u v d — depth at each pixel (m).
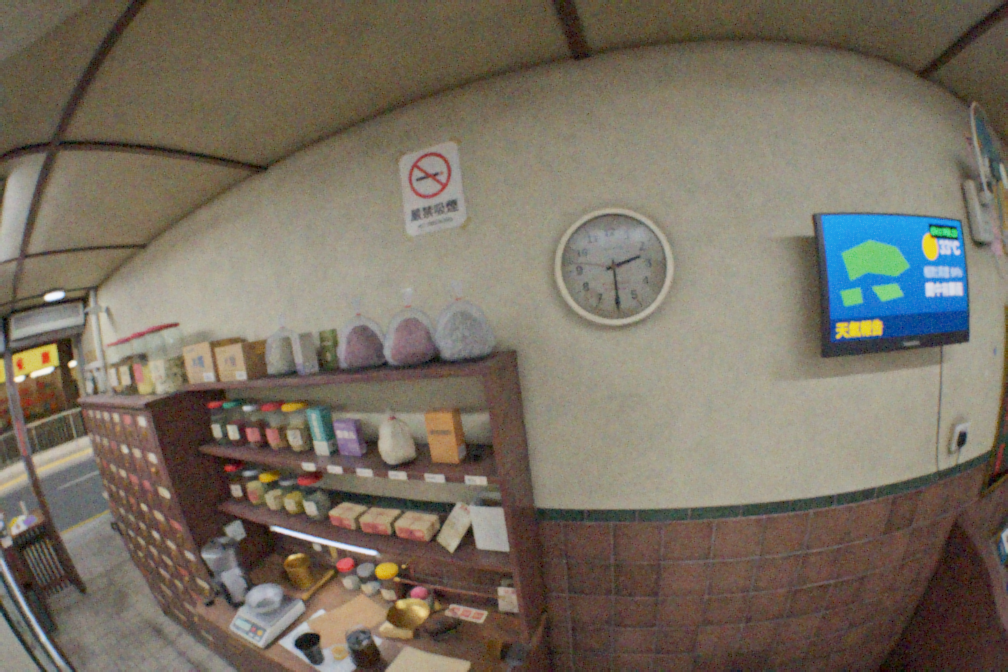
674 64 0.827
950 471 0.701
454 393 1.197
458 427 1.076
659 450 1.030
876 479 0.822
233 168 1.204
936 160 0.582
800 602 0.946
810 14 0.529
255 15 0.506
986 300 0.574
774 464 0.930
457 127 1.044
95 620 1.520
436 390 1.215
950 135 0.511
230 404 1.371
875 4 0.314
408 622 1.111
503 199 1.044
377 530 1.208
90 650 1.116
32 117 0.245
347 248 1.231
